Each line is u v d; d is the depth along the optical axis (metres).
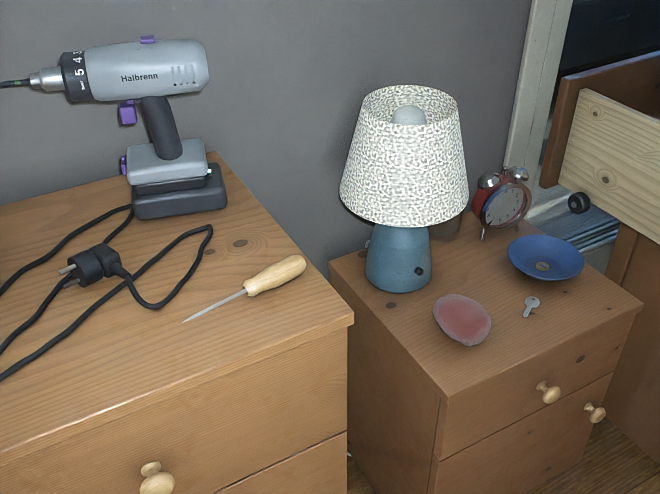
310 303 0.673
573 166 1.186
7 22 0.749
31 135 0.829
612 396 1.403
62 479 0.590
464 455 1.064
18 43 0.765
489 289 1.110
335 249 1.210
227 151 0.982
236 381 0.635
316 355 0.675
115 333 0.642
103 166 0.898
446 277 1.138
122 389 0.584
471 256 1.184
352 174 0.983
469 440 1.043
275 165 1.040
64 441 0.567
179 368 0.603
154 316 0.661
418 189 0.936
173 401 0.607
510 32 1.134
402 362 1.036
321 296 0.681
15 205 0.833
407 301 1.089
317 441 0.761
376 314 1.064
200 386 0.614
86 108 0.844
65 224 0.797
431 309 1.072
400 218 0.955
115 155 0.898
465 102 1.171
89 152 0.878
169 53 0.701
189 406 0.621
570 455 1.304
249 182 1.033
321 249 1.192
